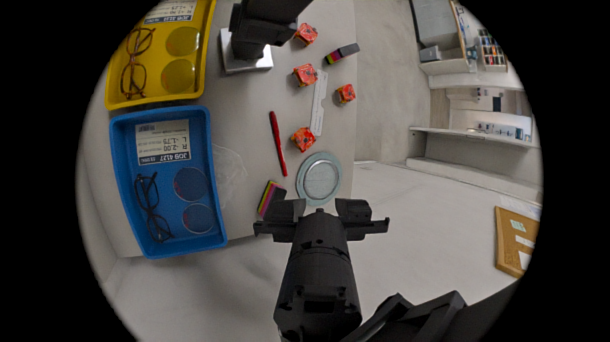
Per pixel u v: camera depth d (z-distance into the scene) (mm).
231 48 200
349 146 419
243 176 294
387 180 1005
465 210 521
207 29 153
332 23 291
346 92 333
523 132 1715
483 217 441
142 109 165
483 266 225
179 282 223
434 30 1536
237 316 188
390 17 1488
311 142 320
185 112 188
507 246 240
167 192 219
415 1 1499
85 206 107
